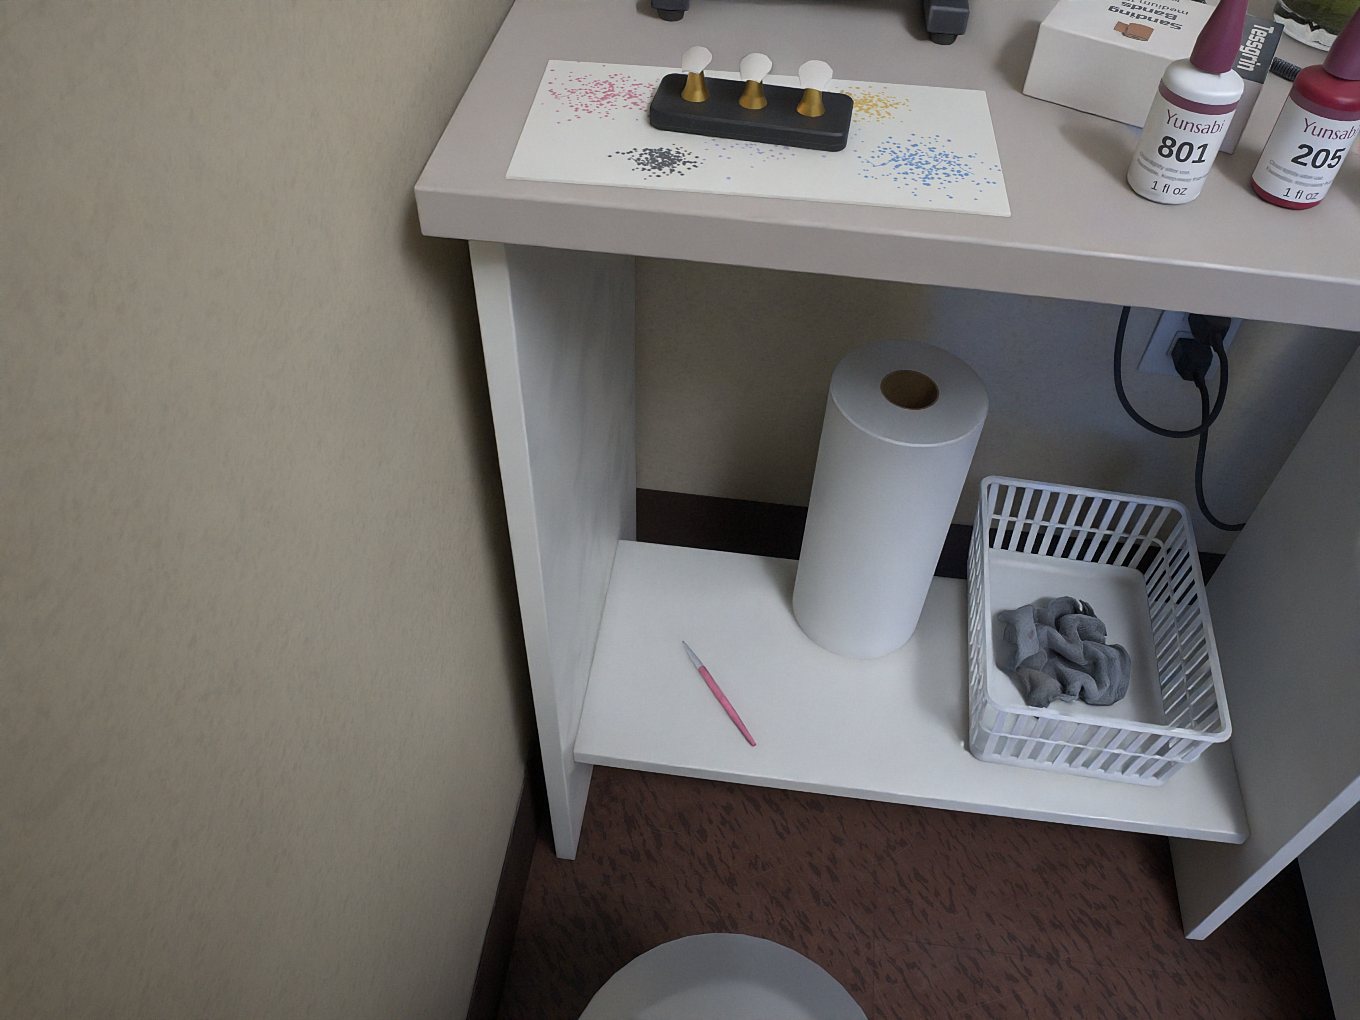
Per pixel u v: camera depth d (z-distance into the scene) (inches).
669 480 46.51
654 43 20.96
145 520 12.12
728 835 40.83
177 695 13.27
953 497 33.24
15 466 9.81
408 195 19.53
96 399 10.94
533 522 25.37
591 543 35.02
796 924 38.63
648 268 38.30
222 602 14.20
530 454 23.86
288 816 17.20
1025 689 38.03
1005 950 38.14
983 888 39.65
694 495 46.87
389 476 20.30
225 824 14.97
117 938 12.41
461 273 23.45
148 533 12.21
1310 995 37.18
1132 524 44.80
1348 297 16.63
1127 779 35.42
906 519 32.99
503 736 33.66
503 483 24.46
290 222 14.90
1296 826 31.91
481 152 18.15
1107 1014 36.71
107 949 12.21
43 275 9.88
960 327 38.43
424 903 26.27
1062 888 39.69
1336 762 30.20
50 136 9.73
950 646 39.32
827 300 38.33
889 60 20.74
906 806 41.77
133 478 11.78
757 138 18.37
